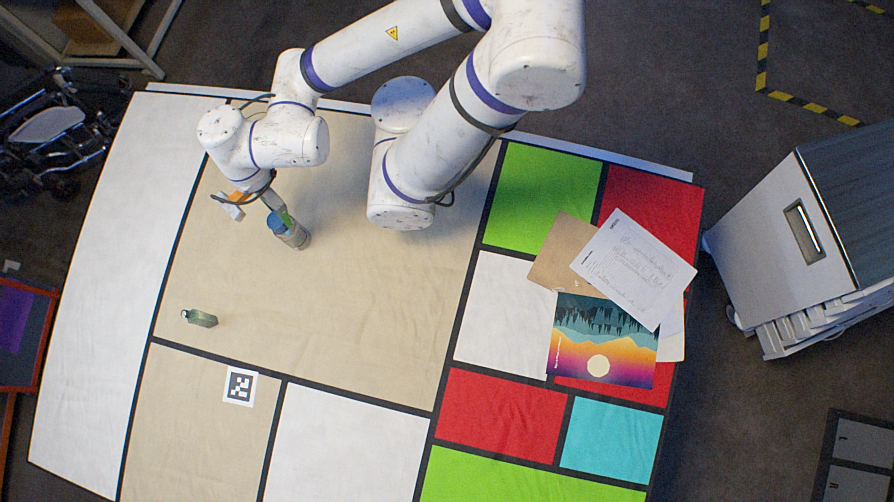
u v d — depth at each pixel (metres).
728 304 2.239
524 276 1.428
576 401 1.394
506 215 1.446
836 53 2.479
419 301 1.417
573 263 1.428
